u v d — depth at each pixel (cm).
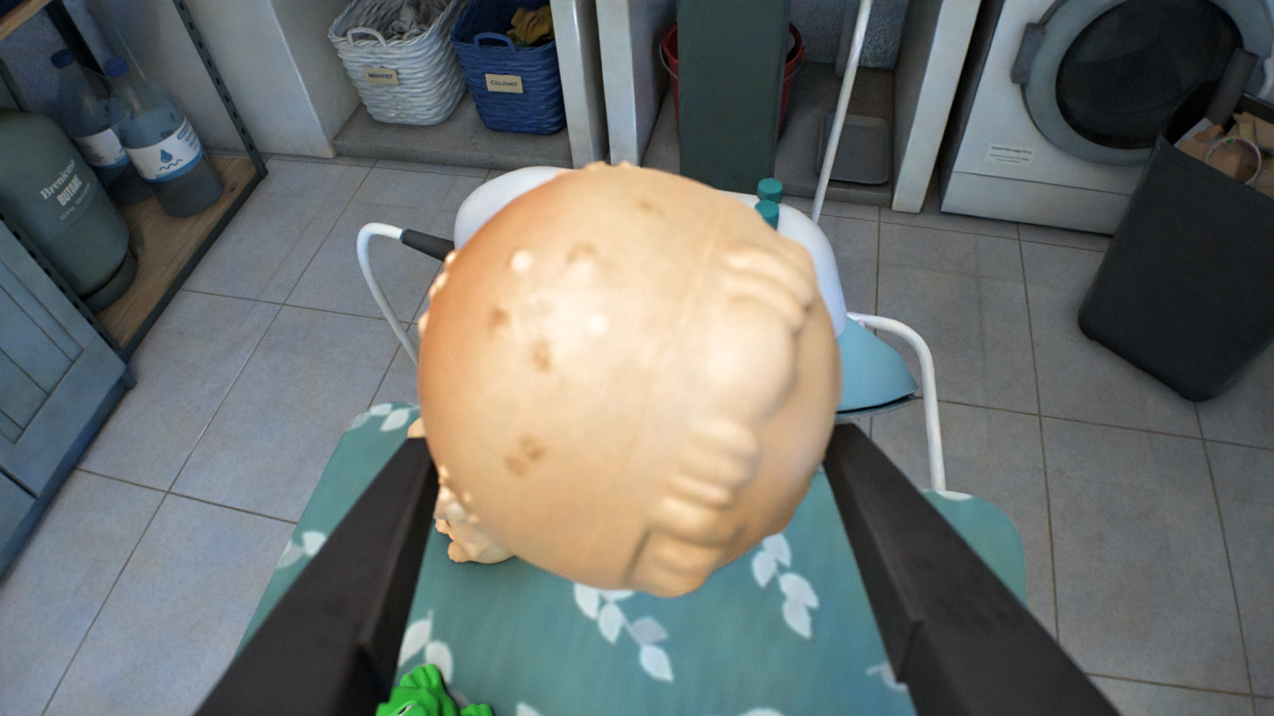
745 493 9.1
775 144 51.1
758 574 38.2
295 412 156.2
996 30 142.6
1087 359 154.0
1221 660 115.5
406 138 202.7
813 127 198.1
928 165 170.7
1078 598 124.1
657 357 8.3
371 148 203.3
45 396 137.4
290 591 8.7
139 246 183.2
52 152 145.3
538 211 9.2
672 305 8.5
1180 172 120.0
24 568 136.5
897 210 182.8
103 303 169.5
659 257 8.8
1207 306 130.4
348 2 200.9
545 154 194.9
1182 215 124.2
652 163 192.1
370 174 202.4
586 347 8.3
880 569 9.2
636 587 10.1
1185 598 122.4
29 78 171.0
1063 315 161.3
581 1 159.9
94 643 127.3
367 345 166.1
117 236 165.7
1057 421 145.4
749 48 43.0
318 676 7.5
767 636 36.3
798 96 206.9
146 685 122.6
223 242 189.6
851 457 11.0
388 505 10.1
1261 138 121.5
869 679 34.8
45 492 144.0
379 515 9.9
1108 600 123.4
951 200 176.9
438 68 194.0
